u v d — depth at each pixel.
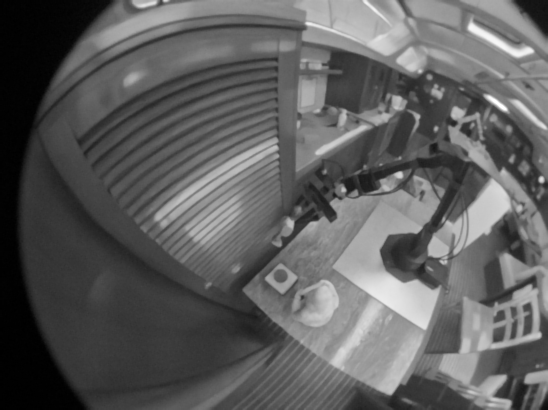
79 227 0.062
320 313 0.321
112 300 0.076
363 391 0.715
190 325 0.216
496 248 1.714
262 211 0.475
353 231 0.650
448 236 0.676
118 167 0.113
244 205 0.397
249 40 0.147
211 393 0.093
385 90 2.054
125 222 0.148
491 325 0.675
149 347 0.085
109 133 0.081
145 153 0.140
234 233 0.410
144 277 0.183
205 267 0.378
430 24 0.416
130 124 0.101
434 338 1.051
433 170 2.714
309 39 0.571
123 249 0.161
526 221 1.190
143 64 0.064
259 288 0.491
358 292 0.509
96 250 0.086
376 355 0.383
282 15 0.141
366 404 0.617
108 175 0.103
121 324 0.069
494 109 1.904
